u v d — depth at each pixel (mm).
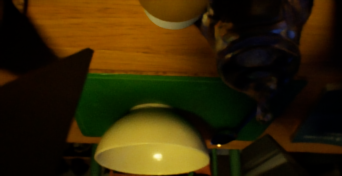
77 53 66
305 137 546
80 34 320
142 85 398
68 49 343
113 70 377
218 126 516
